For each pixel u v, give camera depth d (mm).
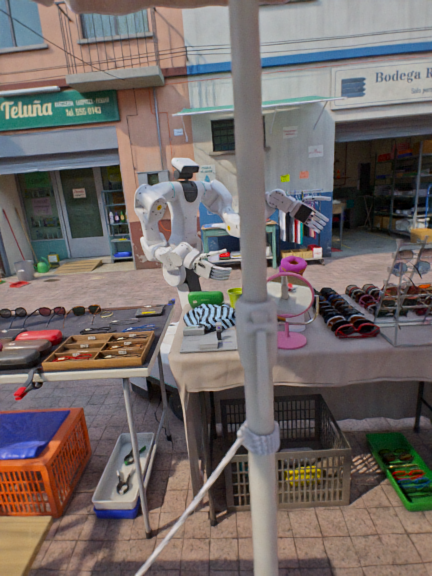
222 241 5737
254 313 307
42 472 1276
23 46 5033
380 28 4807
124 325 1344
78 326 1375
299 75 5014
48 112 5255
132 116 5270
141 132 5326
